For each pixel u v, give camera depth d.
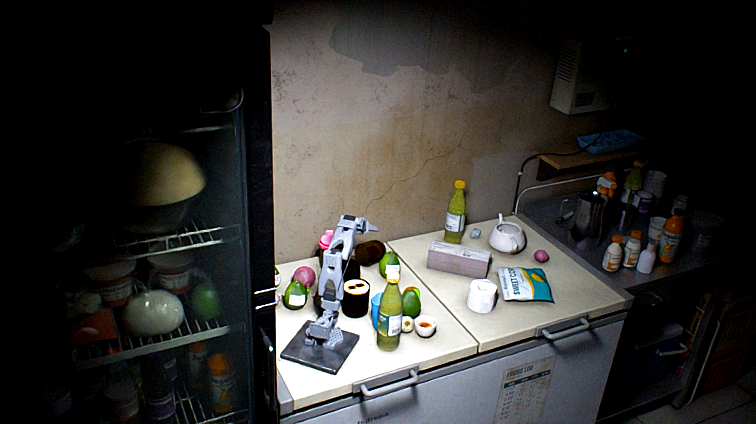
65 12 1.022
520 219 2.615
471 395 2.054
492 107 2.451
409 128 2.326
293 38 1.987
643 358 2.768
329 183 2.280
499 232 2.351
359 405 1.841
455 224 2.359
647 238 2.670
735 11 2.800
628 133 2.759
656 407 2.984
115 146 1.585
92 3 1.028
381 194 2.403
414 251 2.358
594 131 2.753
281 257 2.331
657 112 2.873
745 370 3.243
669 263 2.514
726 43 2.867
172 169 1.413
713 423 2.925
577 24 2.453
